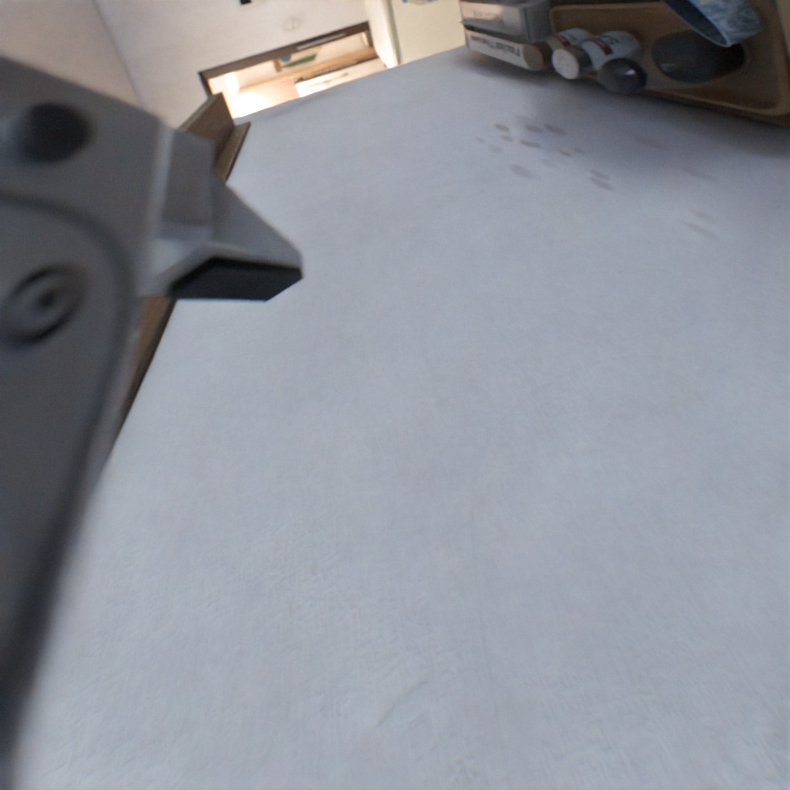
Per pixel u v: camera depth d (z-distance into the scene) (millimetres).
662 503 171
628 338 222
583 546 165
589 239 287
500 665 151
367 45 4315
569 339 227
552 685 147
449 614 160
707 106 395
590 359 216
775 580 156
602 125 432
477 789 140
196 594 186
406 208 380
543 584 161
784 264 246
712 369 205
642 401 197
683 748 138
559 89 558
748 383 199
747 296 232
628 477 178
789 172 312
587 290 251
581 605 156
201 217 54
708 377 202
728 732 139
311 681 160
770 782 135
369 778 145
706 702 142
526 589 161
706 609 153
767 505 169
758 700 142
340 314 282
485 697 148
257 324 298
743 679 144
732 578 157
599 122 440
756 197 295
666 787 135
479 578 165
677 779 136
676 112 422
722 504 169
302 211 431
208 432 238
